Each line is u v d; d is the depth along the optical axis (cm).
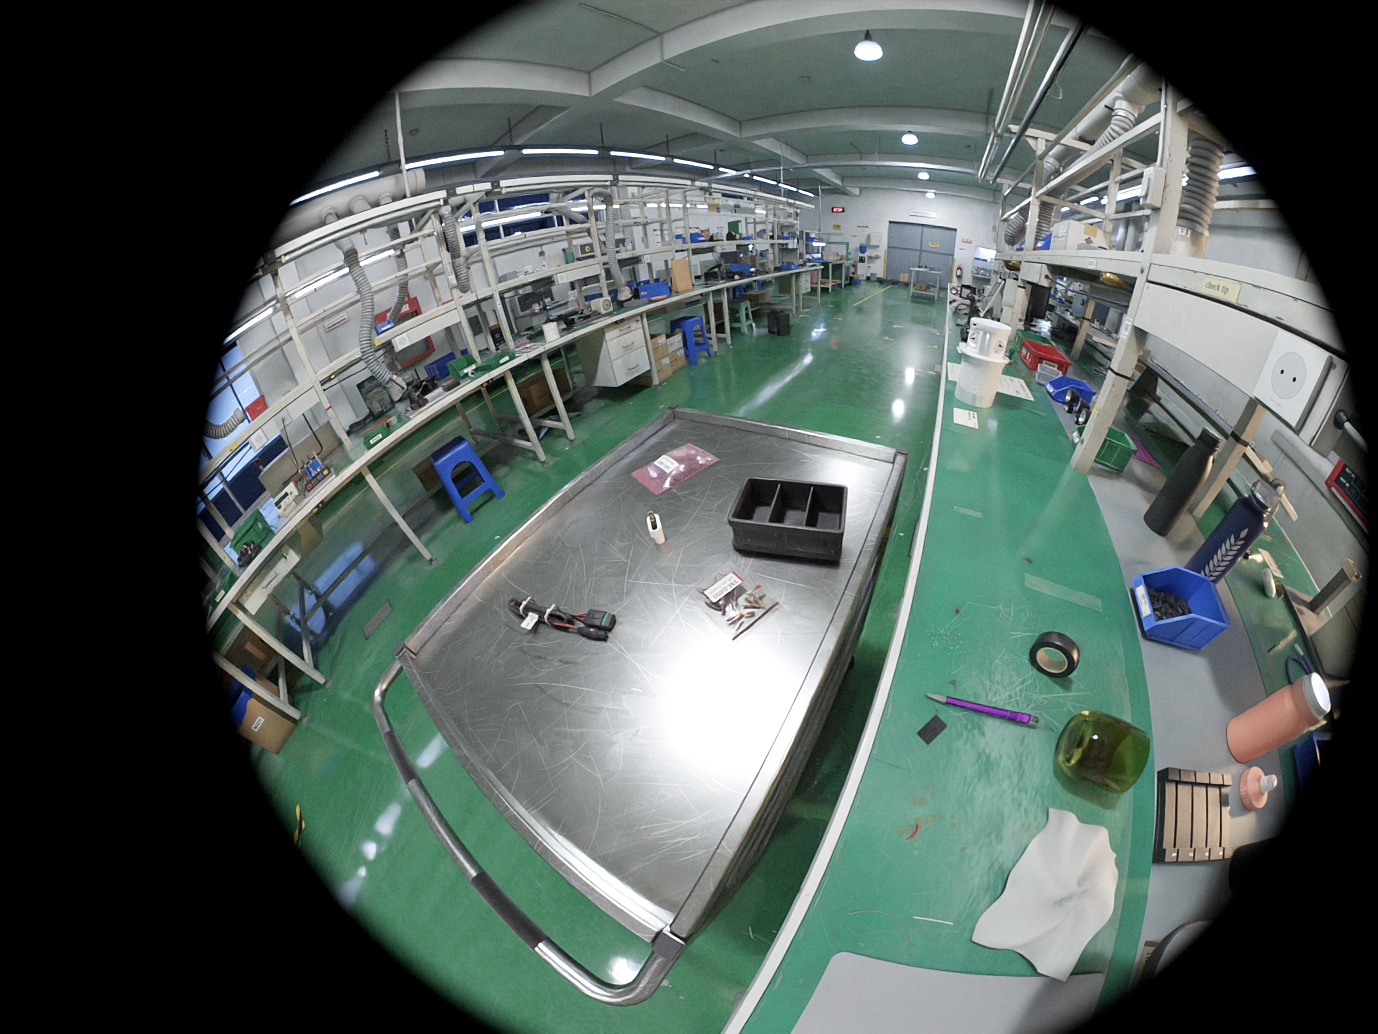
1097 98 29.0
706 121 286.4
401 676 100.7
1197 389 210.9
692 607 44.8
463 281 147.7
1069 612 40.8
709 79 199.1
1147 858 15.4
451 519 182.9
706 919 22.1
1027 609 42.0
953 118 246.0
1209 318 21.6
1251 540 26.3
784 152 460.9
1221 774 16.8
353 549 161.7
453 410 356.7
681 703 35.4
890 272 1073.2
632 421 261.4
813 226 1030.6
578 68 123.9
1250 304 13.9
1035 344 128.5
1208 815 14.5
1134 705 29.1
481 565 46.7
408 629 119.5
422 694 29.6
